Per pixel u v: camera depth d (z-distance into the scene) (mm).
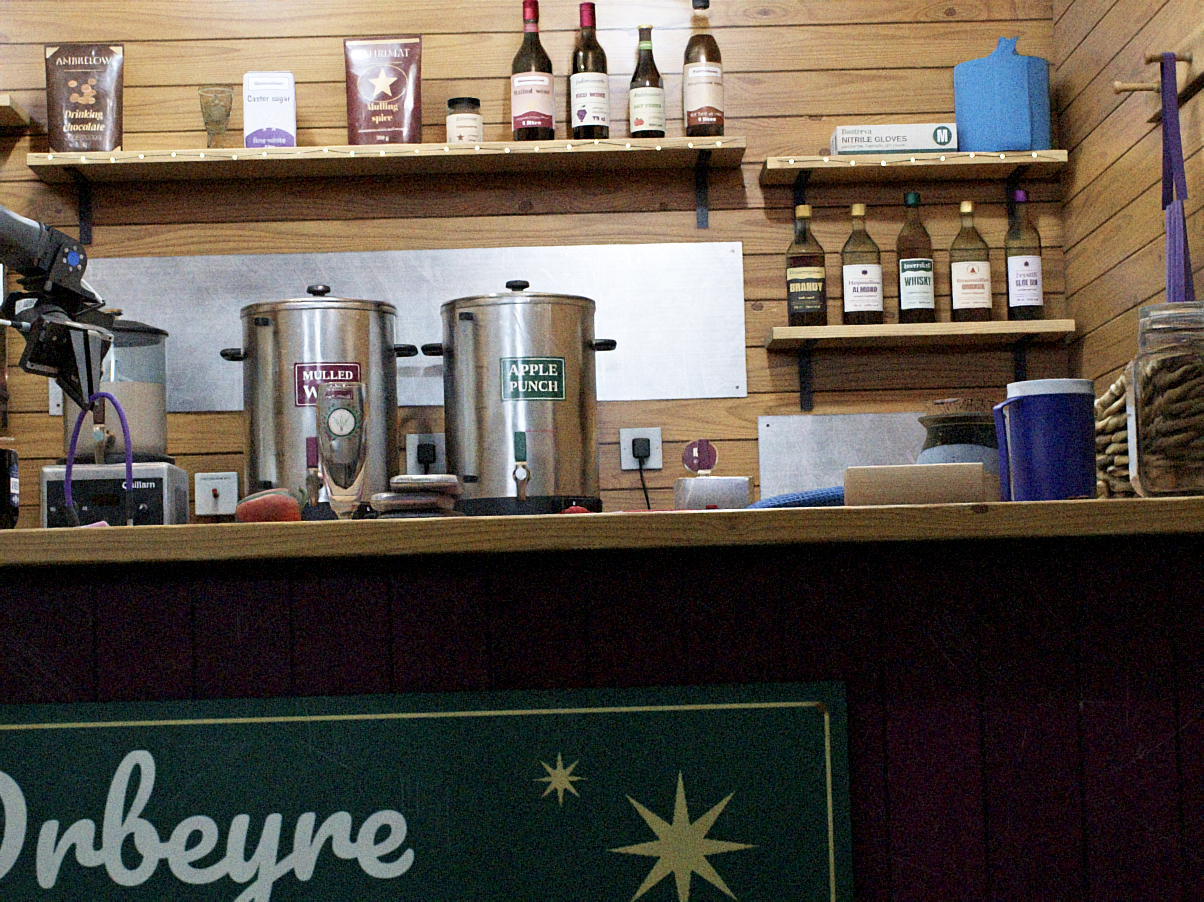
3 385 5192
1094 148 4939
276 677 2865
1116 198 4761
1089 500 2787
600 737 2854
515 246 5246
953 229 5264
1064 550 2891
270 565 2875
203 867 2836
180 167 5102
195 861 2836
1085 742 2875
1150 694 2881
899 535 2779
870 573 2885
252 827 2840
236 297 5224
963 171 5171
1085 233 5042
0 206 3179
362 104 5140
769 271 5251
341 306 4875
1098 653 2883
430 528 2771
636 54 5280
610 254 5243
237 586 2872
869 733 2872
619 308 5235
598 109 5141
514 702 2855
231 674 2865
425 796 2846
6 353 5197
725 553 2884
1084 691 2879
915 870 2861
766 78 5281
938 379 5240
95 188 5240
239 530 2767
